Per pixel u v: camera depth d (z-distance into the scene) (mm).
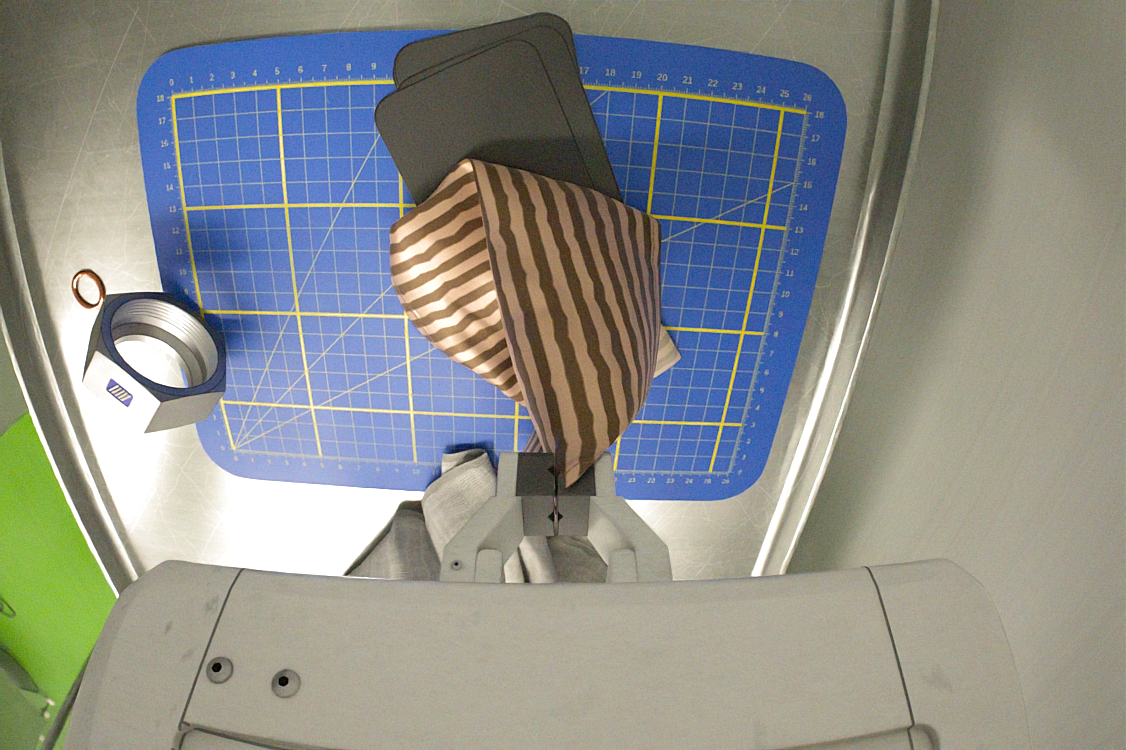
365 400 279
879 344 402
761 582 117
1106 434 198
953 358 319
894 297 387
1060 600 207
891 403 380
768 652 104
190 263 244
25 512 1499
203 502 317
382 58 206
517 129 219
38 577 1661
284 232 239
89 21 189
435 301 244
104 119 212
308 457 296
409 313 254
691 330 263
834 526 430
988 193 290
